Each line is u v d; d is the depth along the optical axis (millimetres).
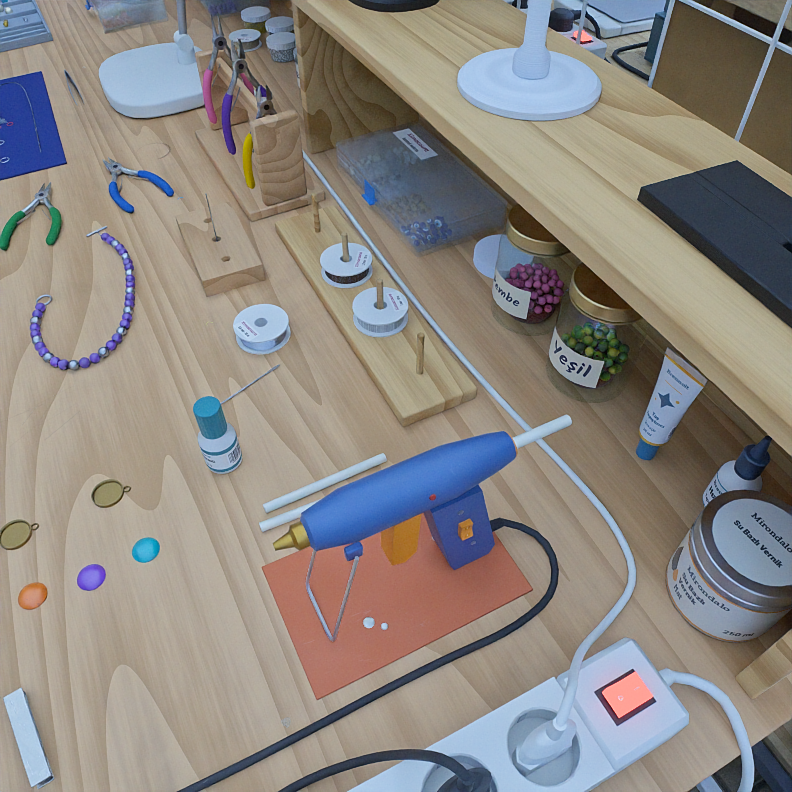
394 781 344
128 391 576
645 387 577
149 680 418
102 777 381
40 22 1104
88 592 457
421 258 694
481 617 445
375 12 616
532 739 335
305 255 675
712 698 409
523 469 522
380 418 556
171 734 397
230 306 647
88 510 499
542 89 487
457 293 658
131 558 473
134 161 824
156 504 503
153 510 499
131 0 1169
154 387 579
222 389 577
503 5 628
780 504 419
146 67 939
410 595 453
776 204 393
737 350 328
